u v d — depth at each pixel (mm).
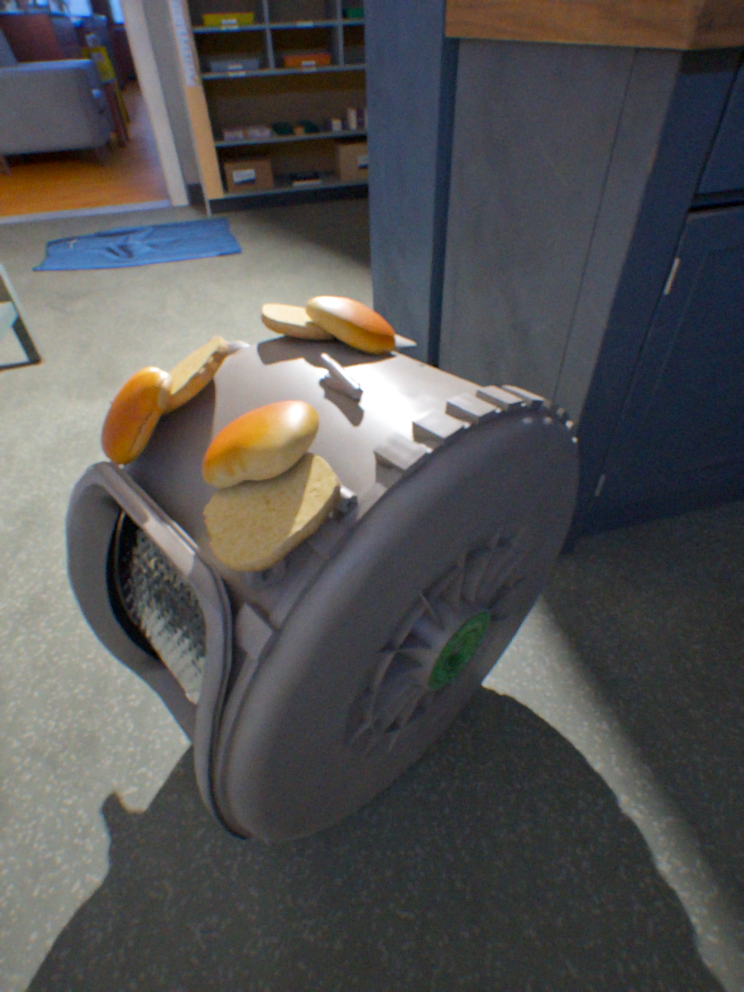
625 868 633
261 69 2532
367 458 409
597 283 679
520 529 560
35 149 3702
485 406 432
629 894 615
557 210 730
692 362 761
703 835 655
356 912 611
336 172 3031
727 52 510
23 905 627
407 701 556
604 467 862
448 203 1131
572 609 907
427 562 431
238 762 395
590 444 818
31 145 3673
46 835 680
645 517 1039
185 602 475
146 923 610
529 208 795
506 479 465
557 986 559
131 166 3894
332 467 412
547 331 812
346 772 533
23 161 4193
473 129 913
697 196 618
